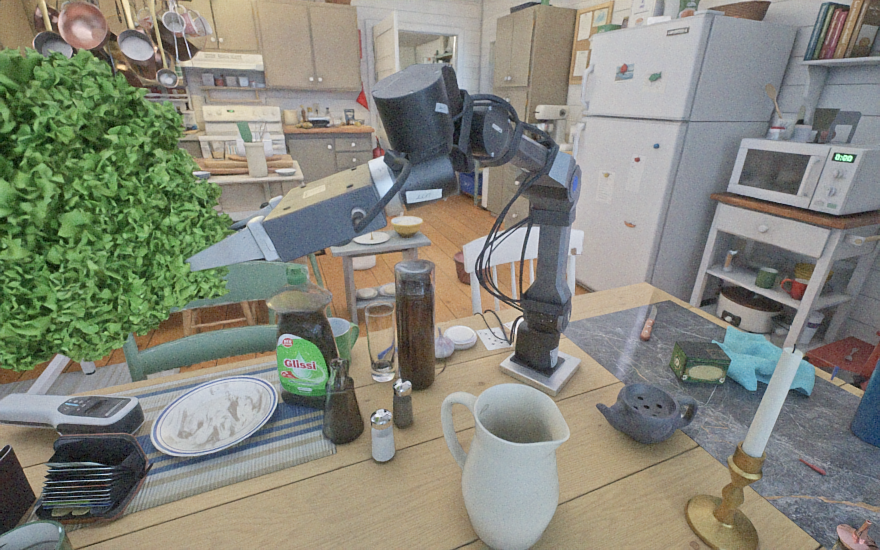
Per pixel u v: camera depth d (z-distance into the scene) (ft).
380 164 1.145
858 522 1.838
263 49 13.530
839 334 6.899
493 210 15.192
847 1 6.376
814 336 7.206
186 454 2.026
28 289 0.859
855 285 6.518
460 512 1.845
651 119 7.437
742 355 2.791
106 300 1.000
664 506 1.895
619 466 2.097
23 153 0.834
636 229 7.801
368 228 1.046
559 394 2.602
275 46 13.577
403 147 1.079
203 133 13.400
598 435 2.289
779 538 1.766
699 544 1.735
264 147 7.445
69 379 6.366
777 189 6.343
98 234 0.903
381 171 1.135
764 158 6.454
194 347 3.114
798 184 6.076
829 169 5.685
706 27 6.152
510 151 1.459
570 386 2.678
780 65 7.070
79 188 0.873
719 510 1.776
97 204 0.916
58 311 0.916
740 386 2.710
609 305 3.757
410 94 0.972
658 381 2.741
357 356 2.937
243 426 2.262
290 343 2.270
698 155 7.105
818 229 5.820
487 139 1.269
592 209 8.846
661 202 7.209
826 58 6.238
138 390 2.545
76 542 1.688
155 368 3.014
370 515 1.823
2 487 1.674
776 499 1.937
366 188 1.006
